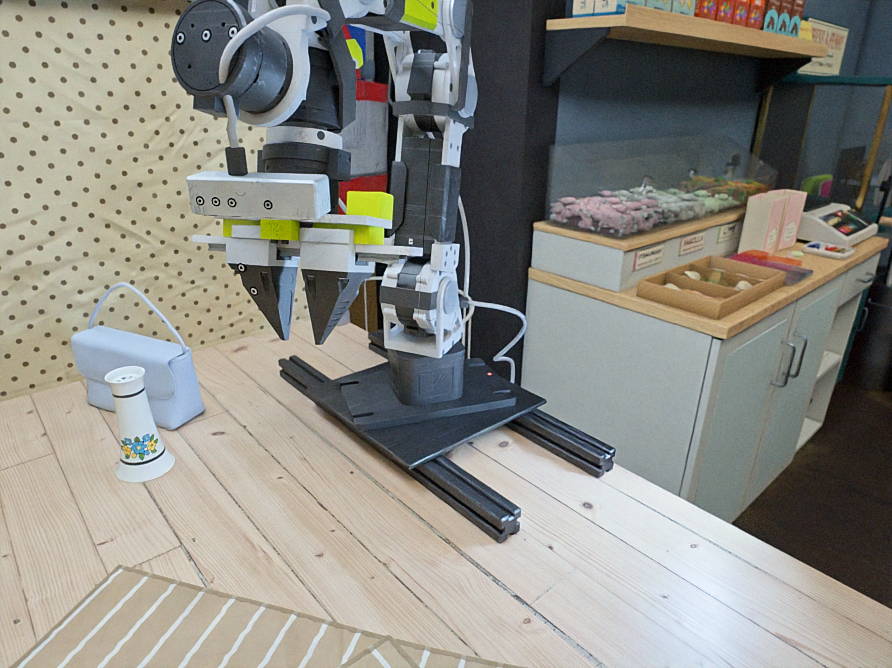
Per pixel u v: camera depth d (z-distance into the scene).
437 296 0.679
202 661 0.452
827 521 1.917
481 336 1.725
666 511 0.627
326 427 0.770
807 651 0.468
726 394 1.352
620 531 0.597
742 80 2.078
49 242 0.795
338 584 0.528
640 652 0.467
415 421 0.716
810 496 2.037
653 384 1.379
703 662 0.459
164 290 0.918
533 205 1.520
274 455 0.710
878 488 2.081
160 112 0.837
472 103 0.657
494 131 1.488
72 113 0.767
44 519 0.596
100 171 0.810
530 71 1.367
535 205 1.525
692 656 0.464
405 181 0.663
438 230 0.657
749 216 1.678
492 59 1.433
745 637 0.481
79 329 0.853
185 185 0.891
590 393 1.530
